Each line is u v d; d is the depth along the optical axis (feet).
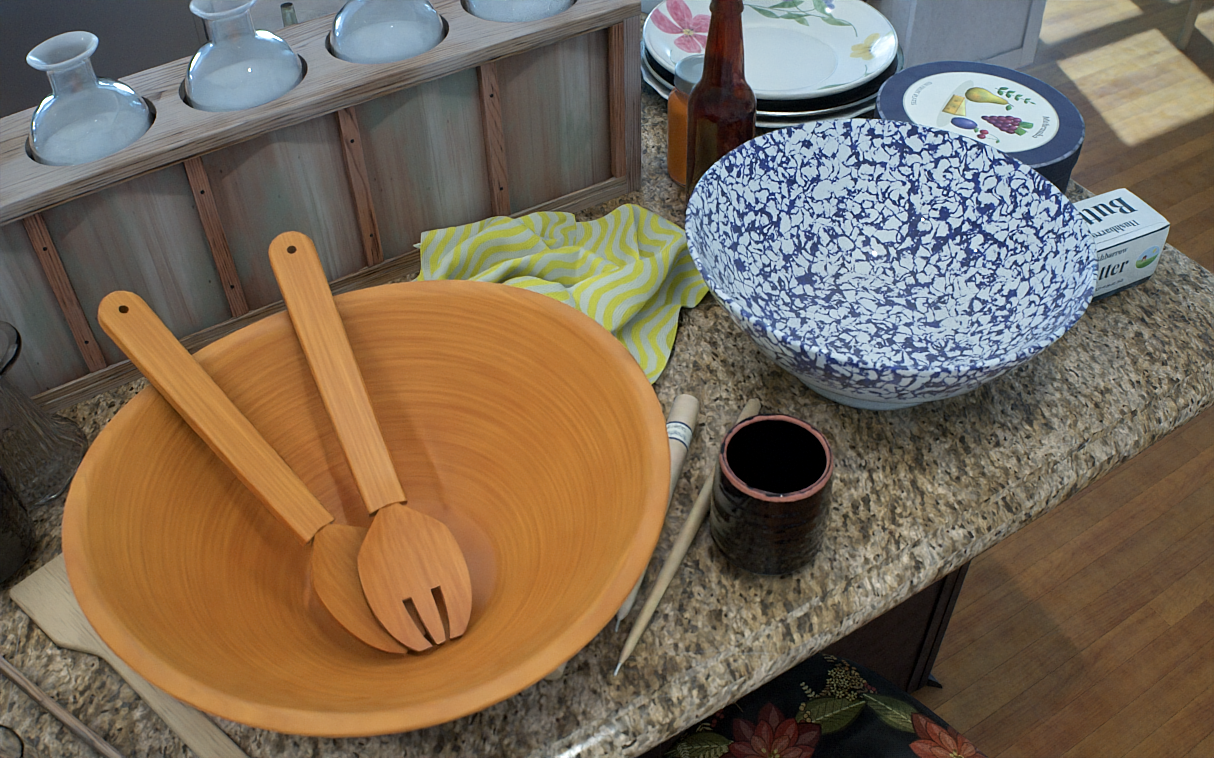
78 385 2.828
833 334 2.848
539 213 3.304
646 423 2.128
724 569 2.407
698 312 3.037
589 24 2.994
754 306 2.831
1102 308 2.998
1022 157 3.049
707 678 2.237
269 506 2.233
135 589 1.942
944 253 2.971
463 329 2.486
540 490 2.381
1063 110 3.237
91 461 2.083
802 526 2.237
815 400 2.775
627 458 2.149
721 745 3.150
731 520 2.275
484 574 2.367
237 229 2.863
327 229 3.001
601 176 3.430
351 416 2.352
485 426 2.494
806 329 2.866
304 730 1.659
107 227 2.631
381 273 3.150
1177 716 5.253
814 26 4.074
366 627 2.200
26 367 2.733
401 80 2.796
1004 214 2.868
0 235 2.506
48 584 2.398
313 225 2.958
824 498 2.234
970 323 2.834
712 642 2.273
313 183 2.887
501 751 2.108
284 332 2.461
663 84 3.741
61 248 2.628
